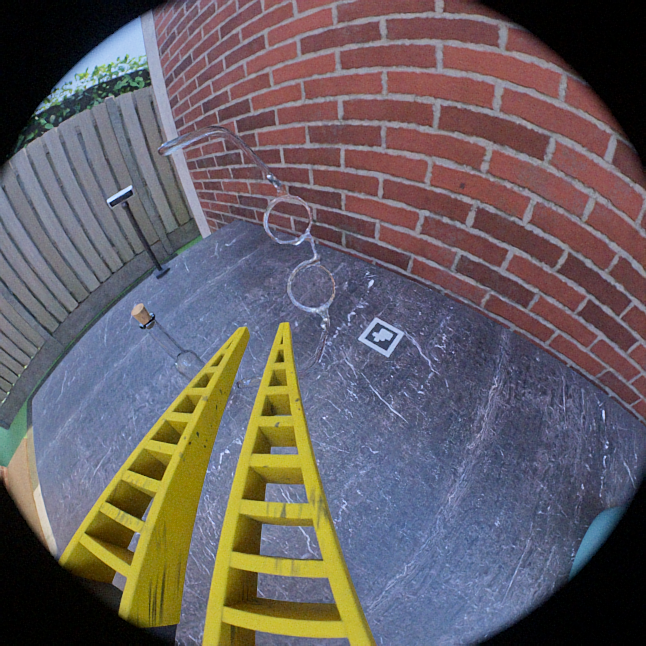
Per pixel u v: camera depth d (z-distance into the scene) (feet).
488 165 0.894
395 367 1.298
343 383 1.260
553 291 1.037
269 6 0.535
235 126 1.781
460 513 0.718
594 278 0.735
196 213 3.918
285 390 0.202
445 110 0.810
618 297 0.618
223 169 2.441
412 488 0.853
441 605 0.390
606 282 0.667
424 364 1.291
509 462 0.821
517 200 0.905
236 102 1.514
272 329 1.546
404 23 0.453
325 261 2.013
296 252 2.145
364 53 0.739
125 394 1.230
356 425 1.098
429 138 1.010
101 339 1.603
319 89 1.104
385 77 0.829
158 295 1.929
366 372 1.294
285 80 1.139
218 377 0.227
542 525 0.505
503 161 0.812
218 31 0.802
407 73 0.740
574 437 0.761
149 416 1.135
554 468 0.697
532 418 0.942
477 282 1.483
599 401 0.829
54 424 0.965
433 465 0.911
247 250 2.260
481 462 0.865
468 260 1.427
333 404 1.183
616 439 0.578
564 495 0.559
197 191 3.277
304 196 2.031
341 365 1.336
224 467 0.966
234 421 1.137
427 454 0.953
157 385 1.286
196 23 0.700
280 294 1.768
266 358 1.398
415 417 1.091
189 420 0.173
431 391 1.175
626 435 0.539
